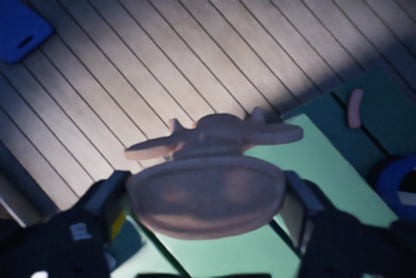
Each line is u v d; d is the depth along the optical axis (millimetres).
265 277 66
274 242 387
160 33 1118
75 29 1124
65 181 1128
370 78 675
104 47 1121
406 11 1103
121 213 113
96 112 1120
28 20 1099
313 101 677
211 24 1115
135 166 1114
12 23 1100
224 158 100
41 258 84
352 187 386
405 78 1099
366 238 84
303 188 109
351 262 63
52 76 1123
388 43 1102
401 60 1100
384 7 1104
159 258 389
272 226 422
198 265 388
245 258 387
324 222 85
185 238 109
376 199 385
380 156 673
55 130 1121
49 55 1125
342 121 675
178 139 184
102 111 1119
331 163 387
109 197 102
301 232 99
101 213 96
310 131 388
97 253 66
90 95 1120
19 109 1125
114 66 1123
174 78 1115
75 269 62
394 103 673
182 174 106
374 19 1104
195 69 1114
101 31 1122
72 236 78
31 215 1054
